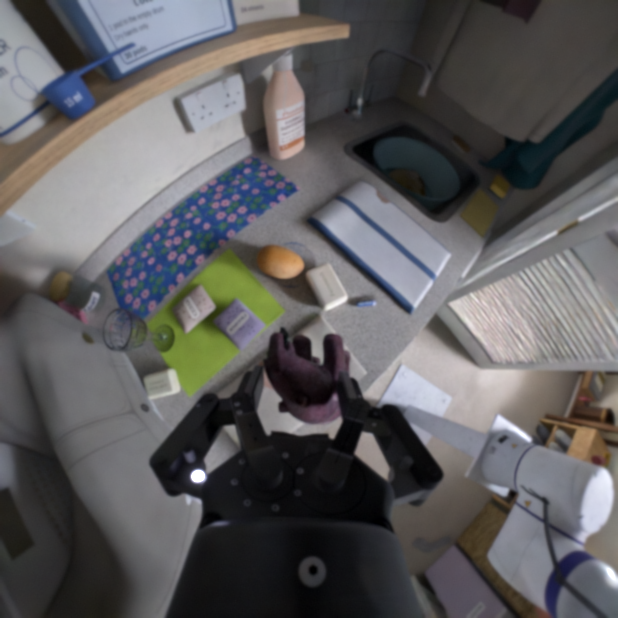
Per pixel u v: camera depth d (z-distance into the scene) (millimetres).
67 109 100
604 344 452
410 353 1301
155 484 184
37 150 100
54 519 177
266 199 493
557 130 312
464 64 362
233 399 117
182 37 132
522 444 411
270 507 59
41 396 146
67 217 287
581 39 164
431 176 683
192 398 377
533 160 410
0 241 166
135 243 457
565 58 202
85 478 130
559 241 451
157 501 168
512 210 665
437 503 1032
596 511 195
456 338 1333
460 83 410
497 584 564
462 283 1038
